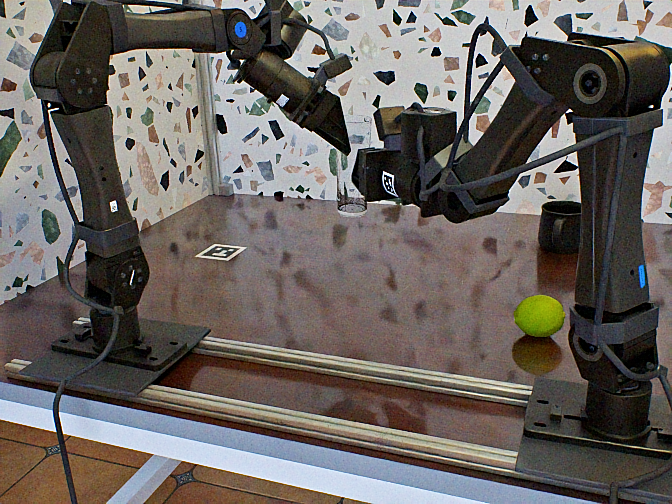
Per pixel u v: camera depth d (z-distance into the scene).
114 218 0.917
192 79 1.727
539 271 1.277
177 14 0.928
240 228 1.576
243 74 1.055
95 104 0.858
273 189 1.808
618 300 0.703
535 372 0.949
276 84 1.062
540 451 0.748
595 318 0.699
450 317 1.115
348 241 1.468
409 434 0.795
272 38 1.042
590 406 0.757
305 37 1.636
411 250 1.403
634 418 0.733
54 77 0.823
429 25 1.527
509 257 1.347
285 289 1.245
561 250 1.347
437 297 1.188
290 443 0.829
